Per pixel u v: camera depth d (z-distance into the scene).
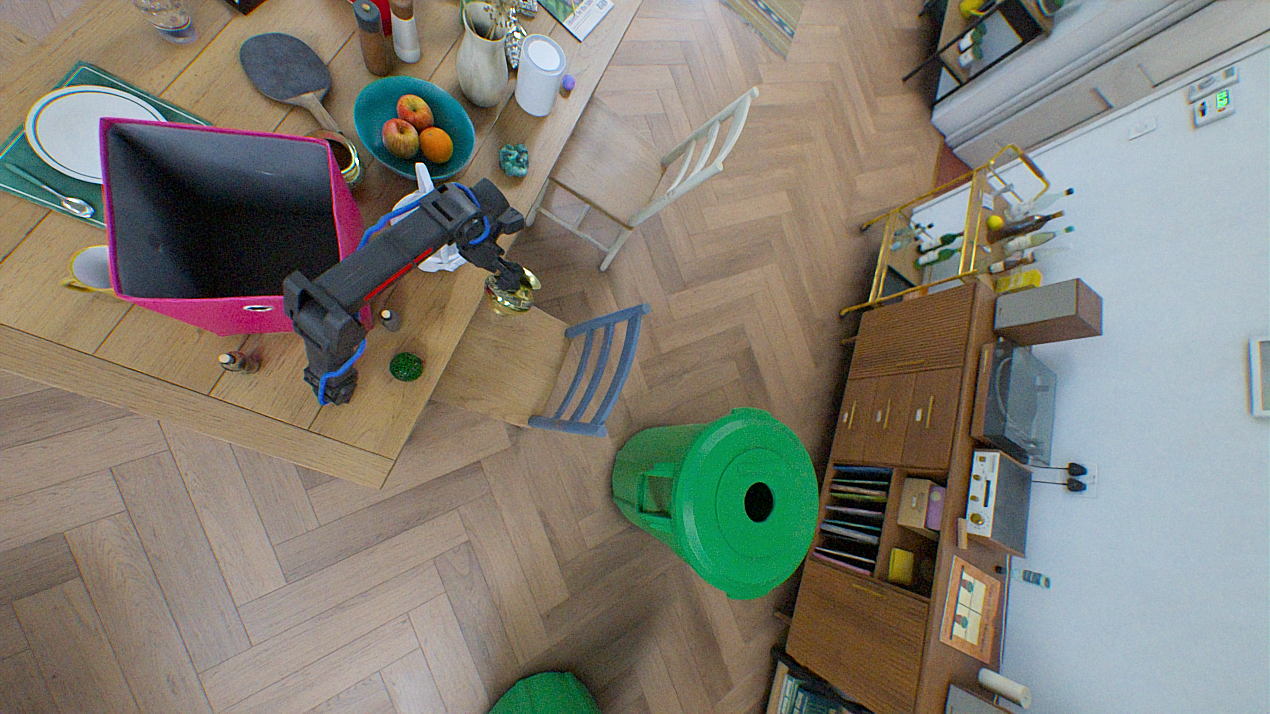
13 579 1.153
